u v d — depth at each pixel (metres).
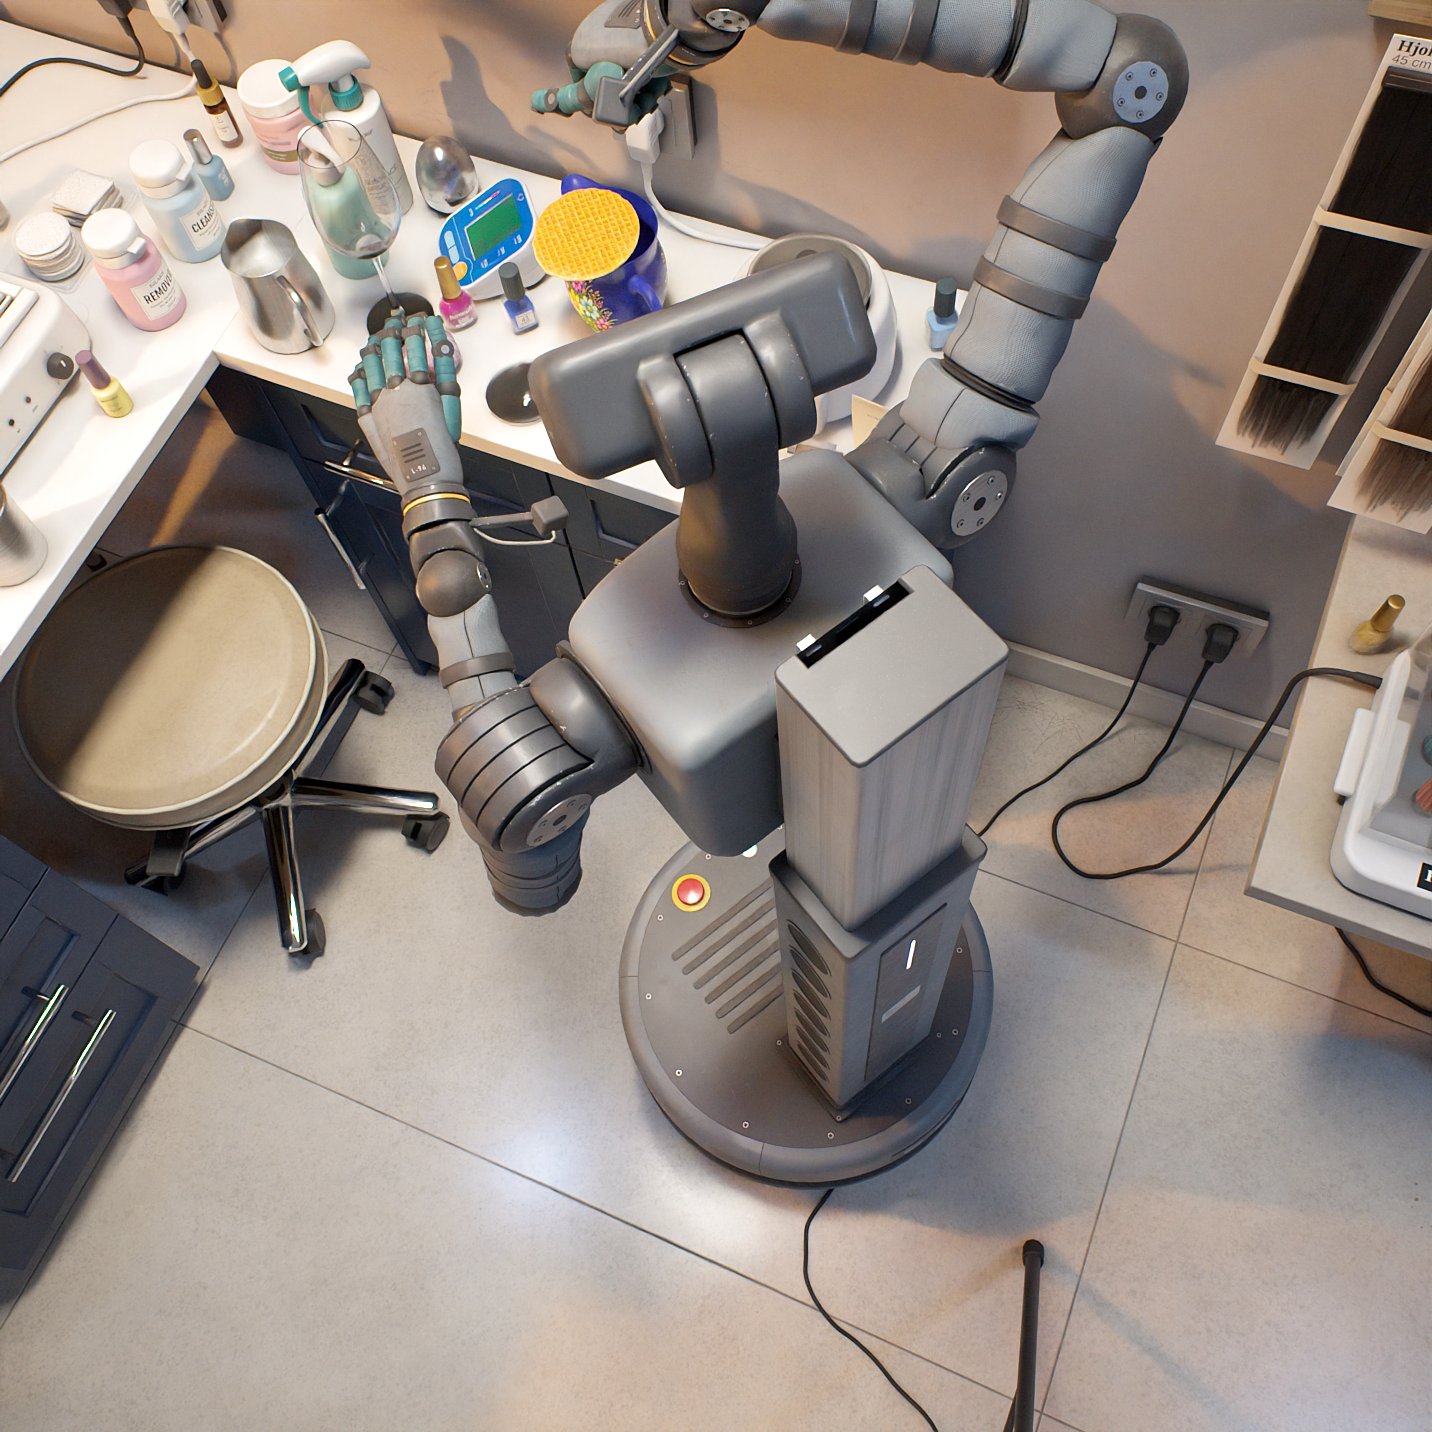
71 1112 1.736
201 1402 1.738
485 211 1.451
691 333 0.743
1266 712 1.913
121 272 1.402
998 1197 1.773
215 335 1.467
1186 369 1.421
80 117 1.615
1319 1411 1.654
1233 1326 1.696
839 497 0.950
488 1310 1.759
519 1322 1.750
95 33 1.662
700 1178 1.807
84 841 2.068
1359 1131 1.779
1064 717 2.044
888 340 1.319
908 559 0.926
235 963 1.972
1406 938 1.279
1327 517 1.528
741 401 0.737
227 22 1.551
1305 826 1.330
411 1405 1.720
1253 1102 1.801
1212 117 1.166
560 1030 1.900
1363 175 1.105
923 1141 1.715
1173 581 1.738
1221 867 1.934
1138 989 1.871
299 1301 1.779
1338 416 1.338
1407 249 1.144
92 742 1.595
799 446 1.324
